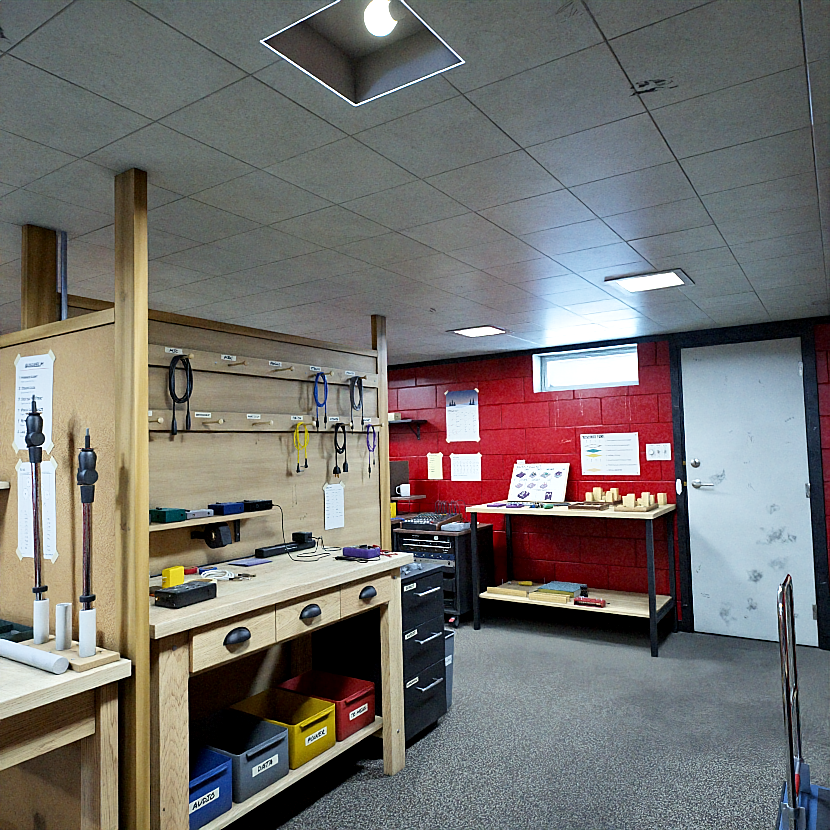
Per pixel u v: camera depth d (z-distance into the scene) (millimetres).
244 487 2703
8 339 1981
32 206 1881
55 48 1156
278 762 2141
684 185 1857
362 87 1364
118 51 1170
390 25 1165
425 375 5542
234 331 2692
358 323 3779
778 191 1921
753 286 3126
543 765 2589
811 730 2832
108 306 2229
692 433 4345
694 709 3085
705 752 2659
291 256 2434
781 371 4067
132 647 1585
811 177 1824
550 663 3784
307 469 3027
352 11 1223
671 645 4054
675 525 4388
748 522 4144
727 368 4238
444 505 4955
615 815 2229
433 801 2348
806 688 3304
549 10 1090
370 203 1929
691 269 2780
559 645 4115
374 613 2784
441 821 2222
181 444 2455
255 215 2002
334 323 3761
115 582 1633
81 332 1767
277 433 2877
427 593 2826
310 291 2984
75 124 1422
